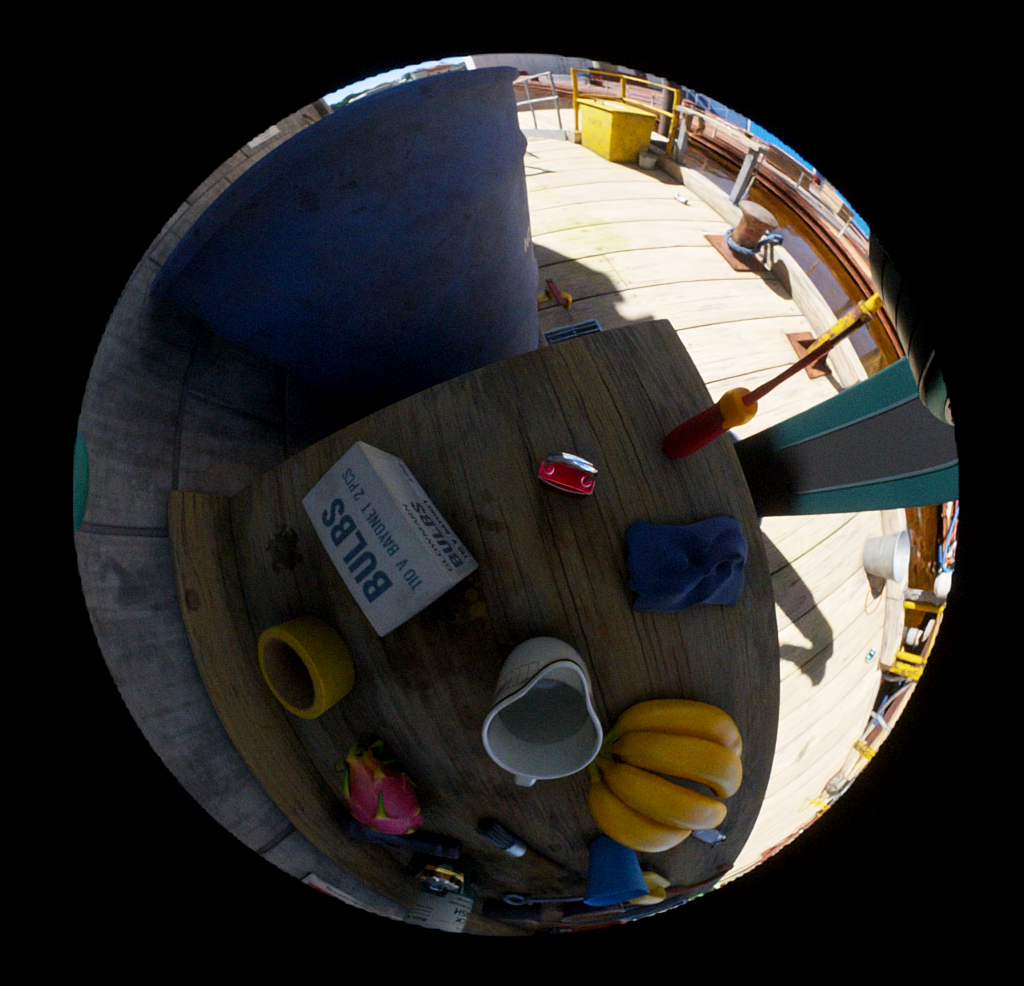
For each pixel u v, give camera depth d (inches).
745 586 7.38
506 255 11.26
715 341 41.37
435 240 7.90
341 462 6.67
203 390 10.43
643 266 44.64
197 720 4.81
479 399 9.10
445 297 10.77
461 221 7.81
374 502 6.42
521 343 19.33
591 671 7.76
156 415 6.98
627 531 7.98
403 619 6.07
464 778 7.71
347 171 3.76
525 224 11.31
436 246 8.17
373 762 6.93
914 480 5.70
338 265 6.61
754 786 5.81
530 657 6.08
